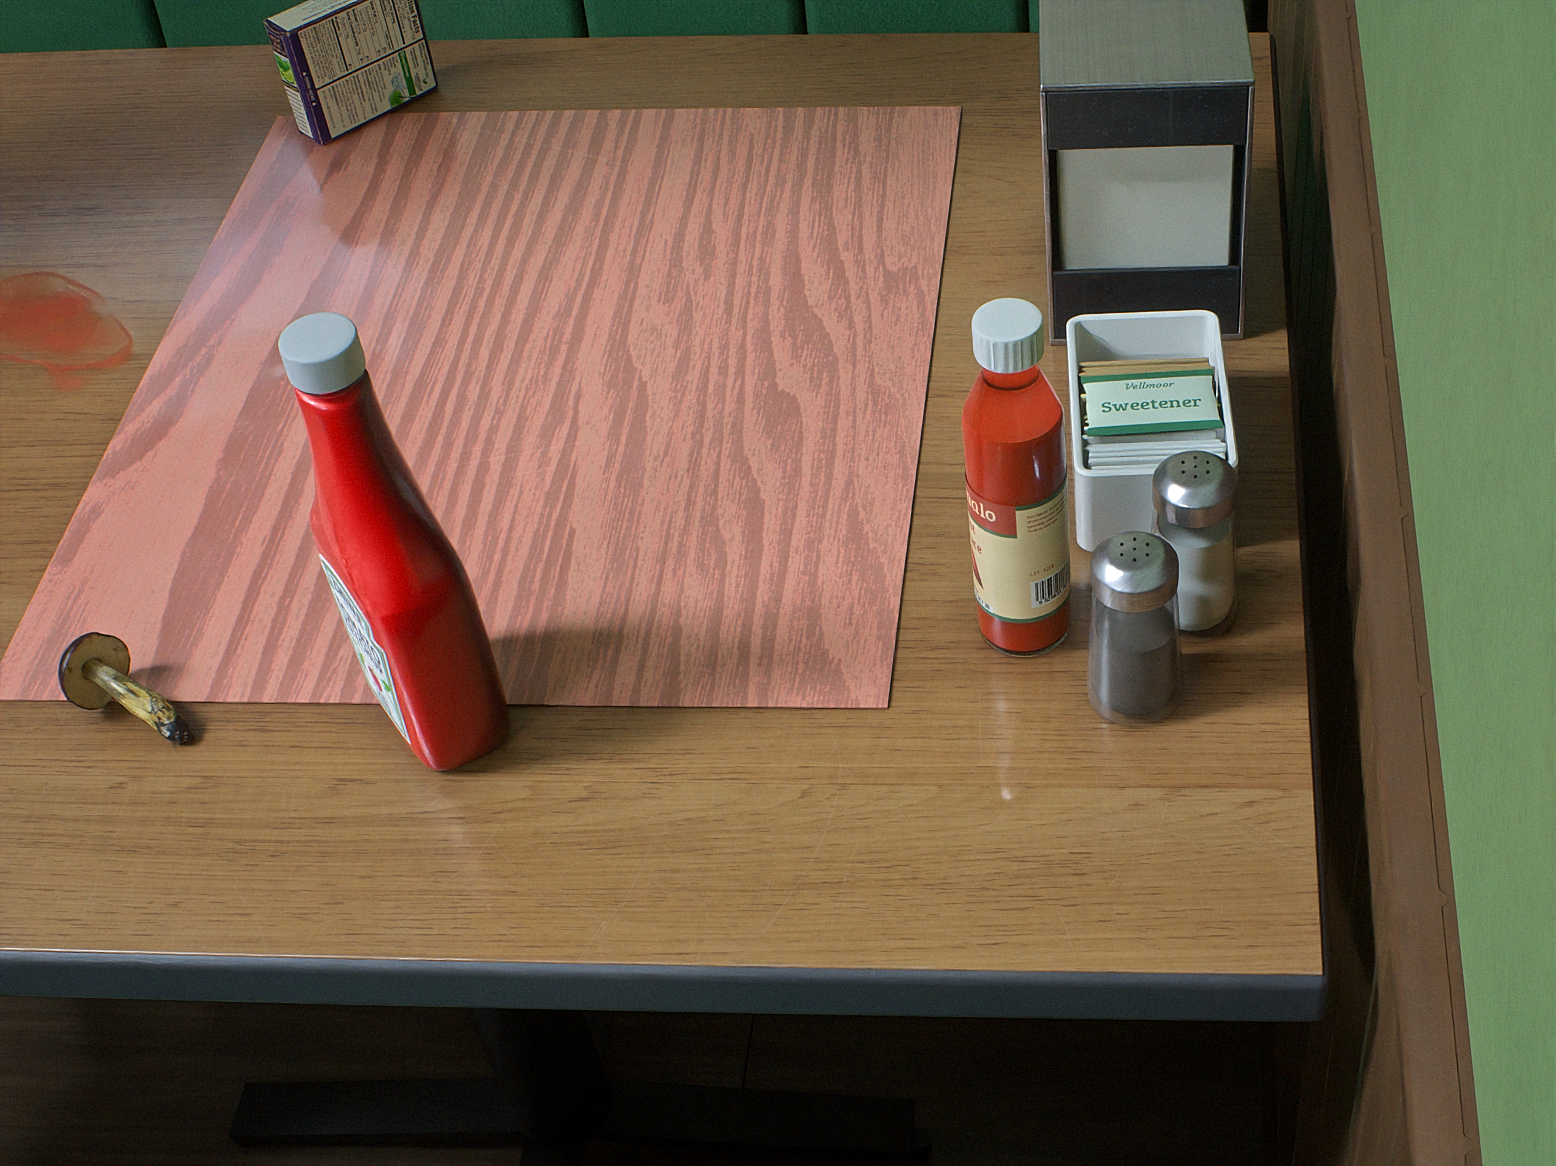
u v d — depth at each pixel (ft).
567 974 2.691
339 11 3.815
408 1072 5.443
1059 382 3.424
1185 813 2.824
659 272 3.641
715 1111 5.168
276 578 3.162
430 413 3.408
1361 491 2.568
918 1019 5.517
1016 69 4.053
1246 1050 5.429
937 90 4.011
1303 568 3.133
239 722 2.976
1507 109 1.856
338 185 3.852
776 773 2.888
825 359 3.470
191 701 3.000
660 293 3.601
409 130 3.966
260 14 5.724
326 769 2.913
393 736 2.951
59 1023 5.565
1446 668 2.235
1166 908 2.721
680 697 2.979
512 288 3.624
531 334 3.537
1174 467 2.862
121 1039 5.528
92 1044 5.519
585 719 2.963
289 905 2.758
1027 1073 5.400
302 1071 5.451
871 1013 2.730
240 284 3.658
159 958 2.712
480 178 3.850
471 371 3.476
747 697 2.976
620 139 3.921
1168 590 2.758
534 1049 4.757
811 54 4.110
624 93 4.037
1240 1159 5.219
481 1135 5.161
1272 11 5.476
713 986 2.695
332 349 2.428
